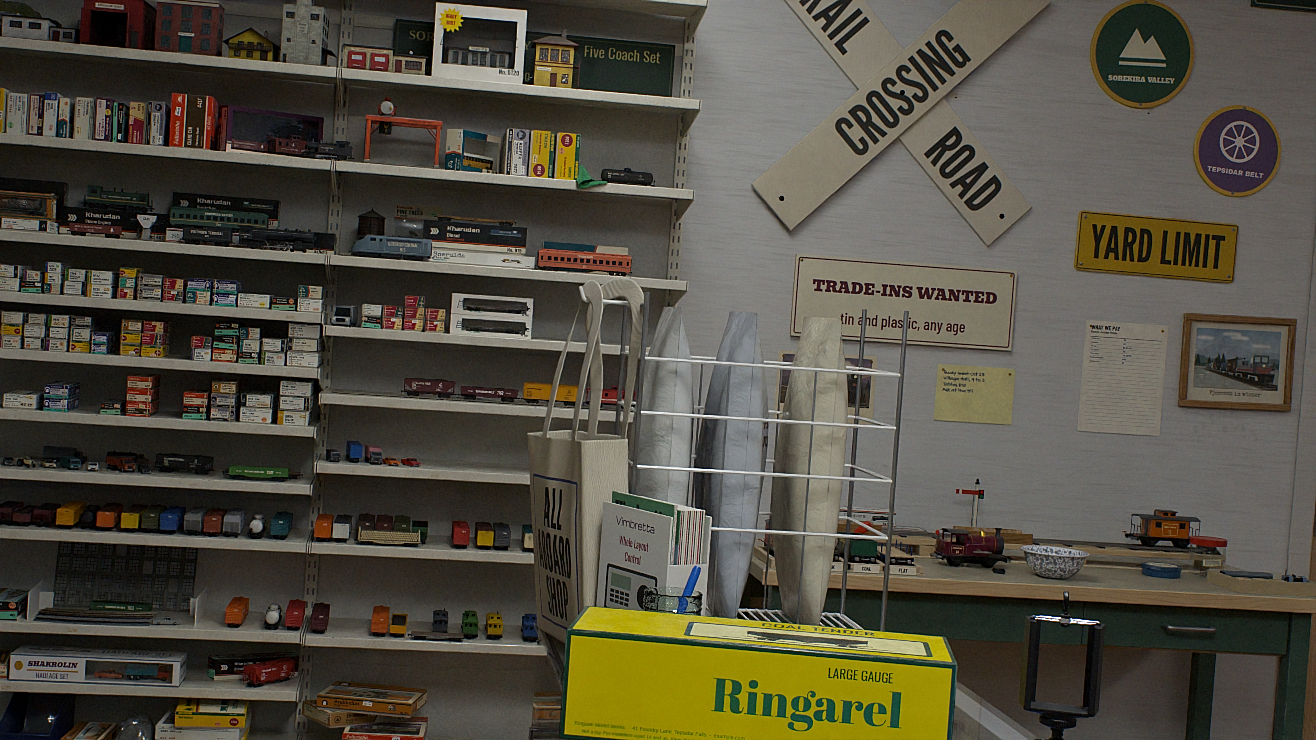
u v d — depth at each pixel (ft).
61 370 13.694
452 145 13.307
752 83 14.329
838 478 7.703
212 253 12.962
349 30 13.831
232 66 12.922
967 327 14.623
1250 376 15.003
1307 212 15.022
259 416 13.133
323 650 14.062
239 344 13.286
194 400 13.069
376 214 13.539
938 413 14.659
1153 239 14.828
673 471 7.683
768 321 14.436
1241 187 14.911
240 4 13.737
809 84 14.393
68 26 13.587
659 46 14.029
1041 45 14.642
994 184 14.601
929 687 5.968
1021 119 14.647
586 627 6.124
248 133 13.390
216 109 13.223
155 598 13.868
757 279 14.408
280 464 13.950
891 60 14.436
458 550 13.325
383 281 13.994
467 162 13.380
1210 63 14.846
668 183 14.267
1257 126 14.906
